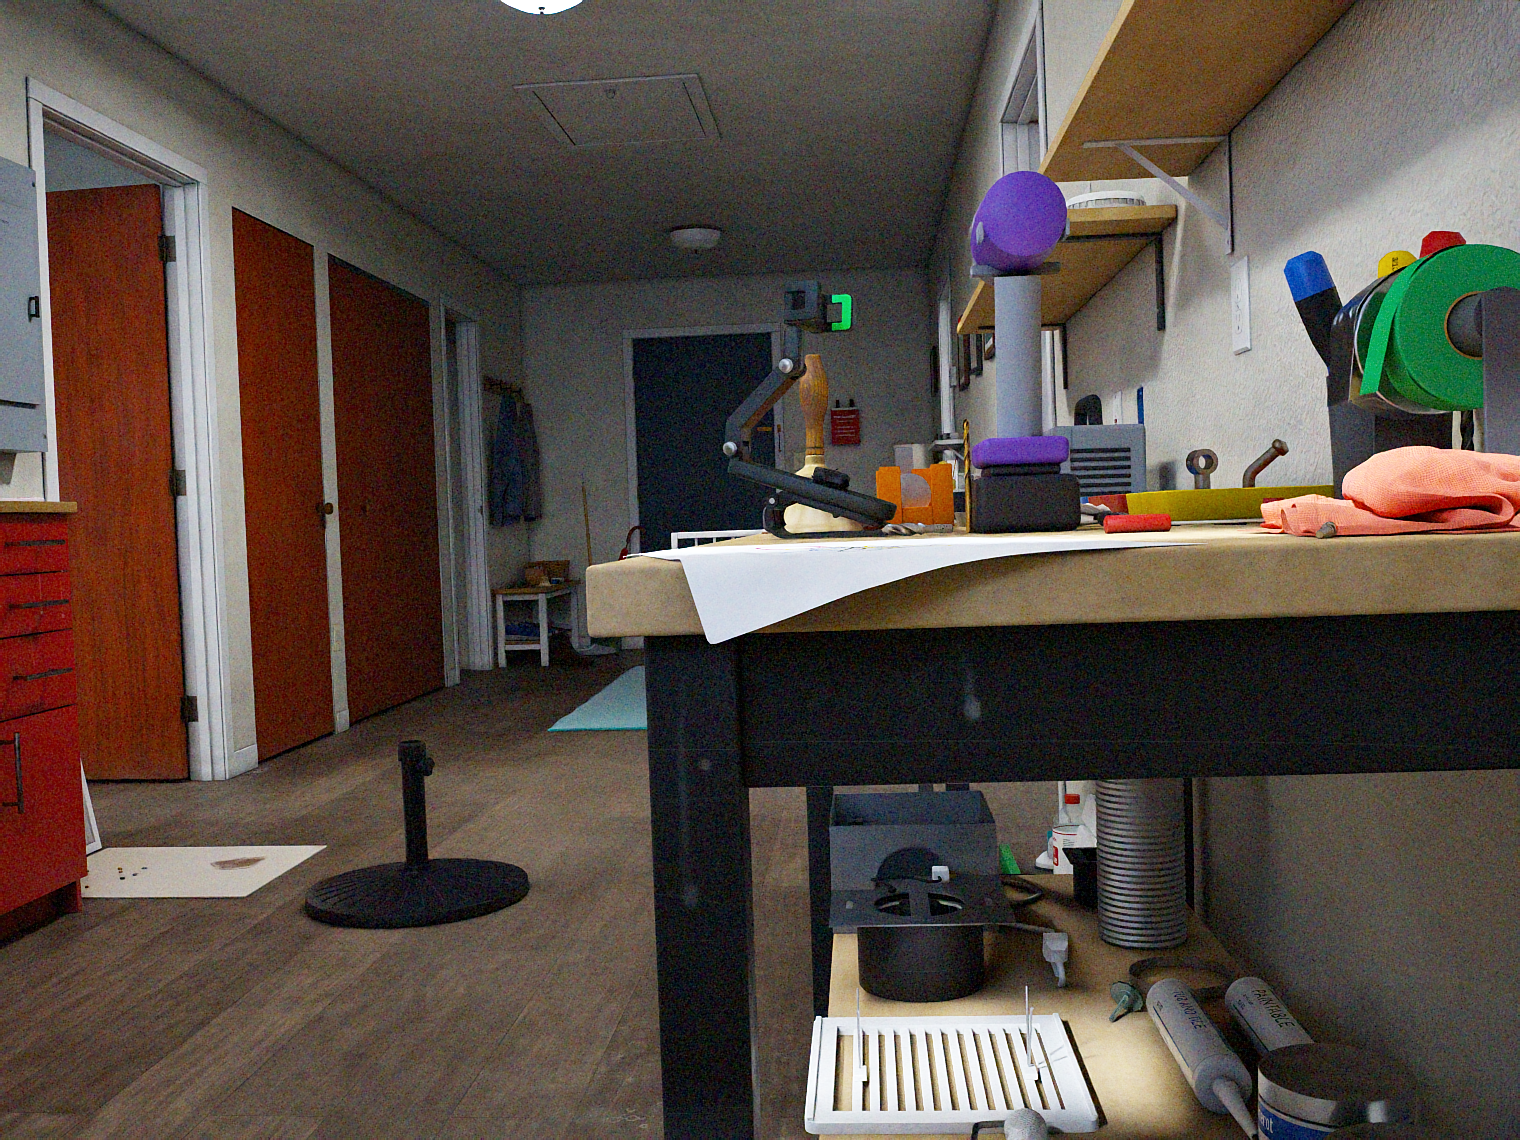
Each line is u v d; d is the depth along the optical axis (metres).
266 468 5.186
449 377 8.173
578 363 9.170
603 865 3.393
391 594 6.540
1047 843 3.453
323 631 5.687
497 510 8.247
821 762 0.599
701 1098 0.598
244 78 4.792
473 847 3.630
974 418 5.803
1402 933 1.250
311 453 5.620
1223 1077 1.196
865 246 8.281
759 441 9.105
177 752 4.712
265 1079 2.113
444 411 7.425
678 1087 0.599
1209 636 0.584
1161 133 1.721
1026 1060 1.325
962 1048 1.379
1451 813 1.136
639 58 4.761
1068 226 0.971
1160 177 1.752
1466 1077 1.116
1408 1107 0.952
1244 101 1.591
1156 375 2.227
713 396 9.115
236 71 4.715
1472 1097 1.105
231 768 4.781
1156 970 1.588
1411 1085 0.961
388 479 6.549
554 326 9.172
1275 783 1.639
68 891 3.098
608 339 9.149
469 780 4.600
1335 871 1.431
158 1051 2.240
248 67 4.680
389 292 6.640
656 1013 2.354
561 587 8.611
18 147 3.658
